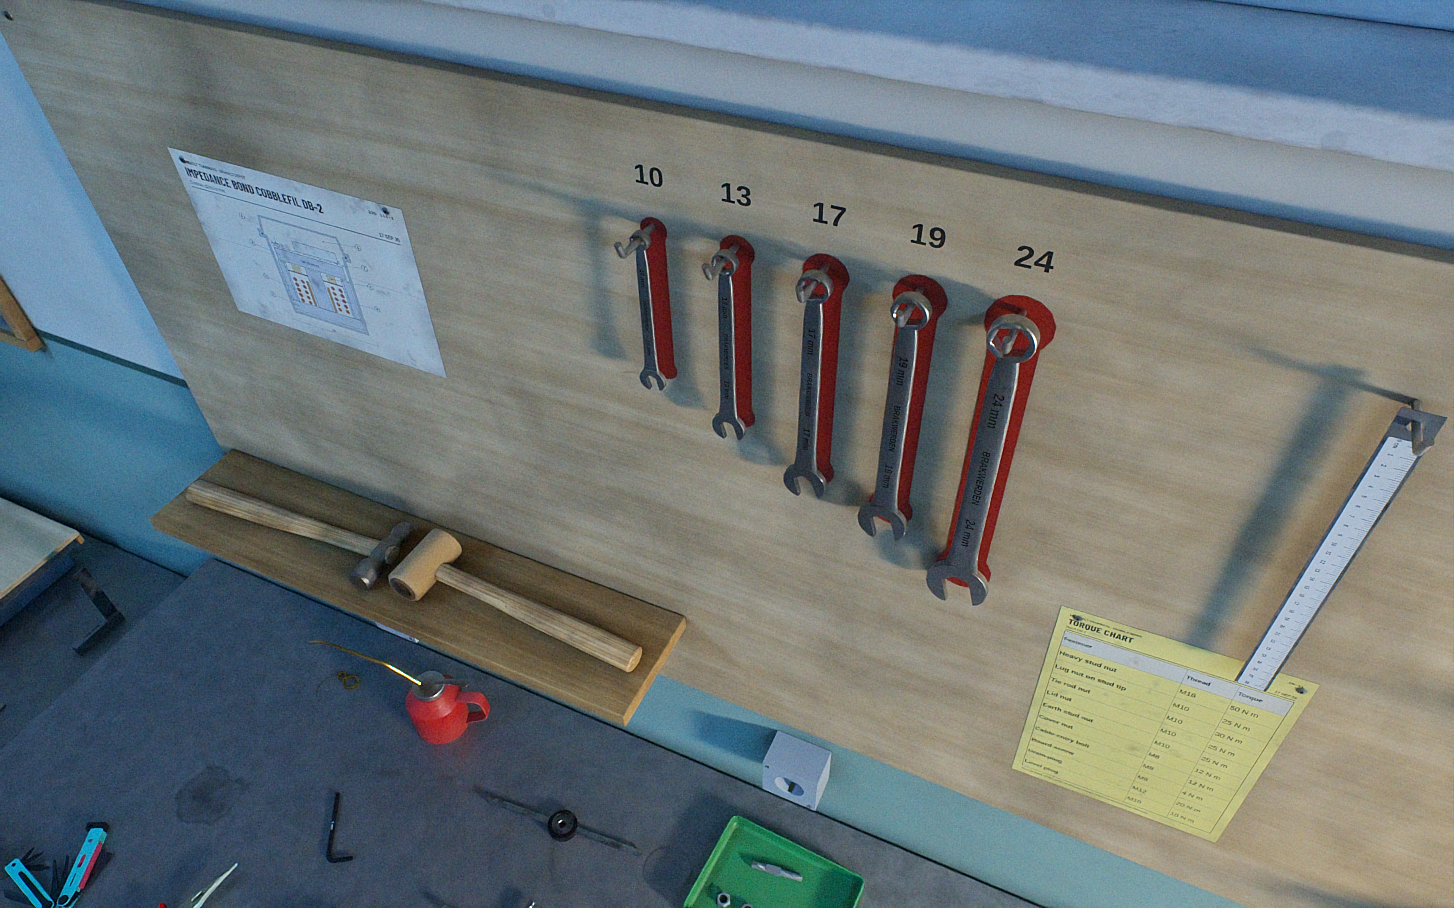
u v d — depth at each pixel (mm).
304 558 1263
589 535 1161
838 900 1325
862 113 693
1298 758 895
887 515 880
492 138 824
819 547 992
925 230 706
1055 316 706
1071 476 795
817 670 1141
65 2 942
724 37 656
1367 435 664
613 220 826
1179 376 695
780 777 1320
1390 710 812
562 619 1151
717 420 895
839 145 694
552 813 1426
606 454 1043
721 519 1031
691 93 741
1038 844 1226
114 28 936
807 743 1303
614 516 1113
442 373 1074
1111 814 1077
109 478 1763
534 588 1220
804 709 1210
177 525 1308
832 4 645
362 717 1545
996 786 1139
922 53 607
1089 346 710
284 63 871
